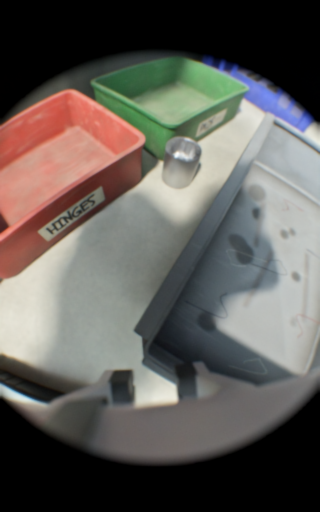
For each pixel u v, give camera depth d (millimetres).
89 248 196
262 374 165
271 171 257
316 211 242
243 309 186
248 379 163
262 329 180
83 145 241
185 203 226
